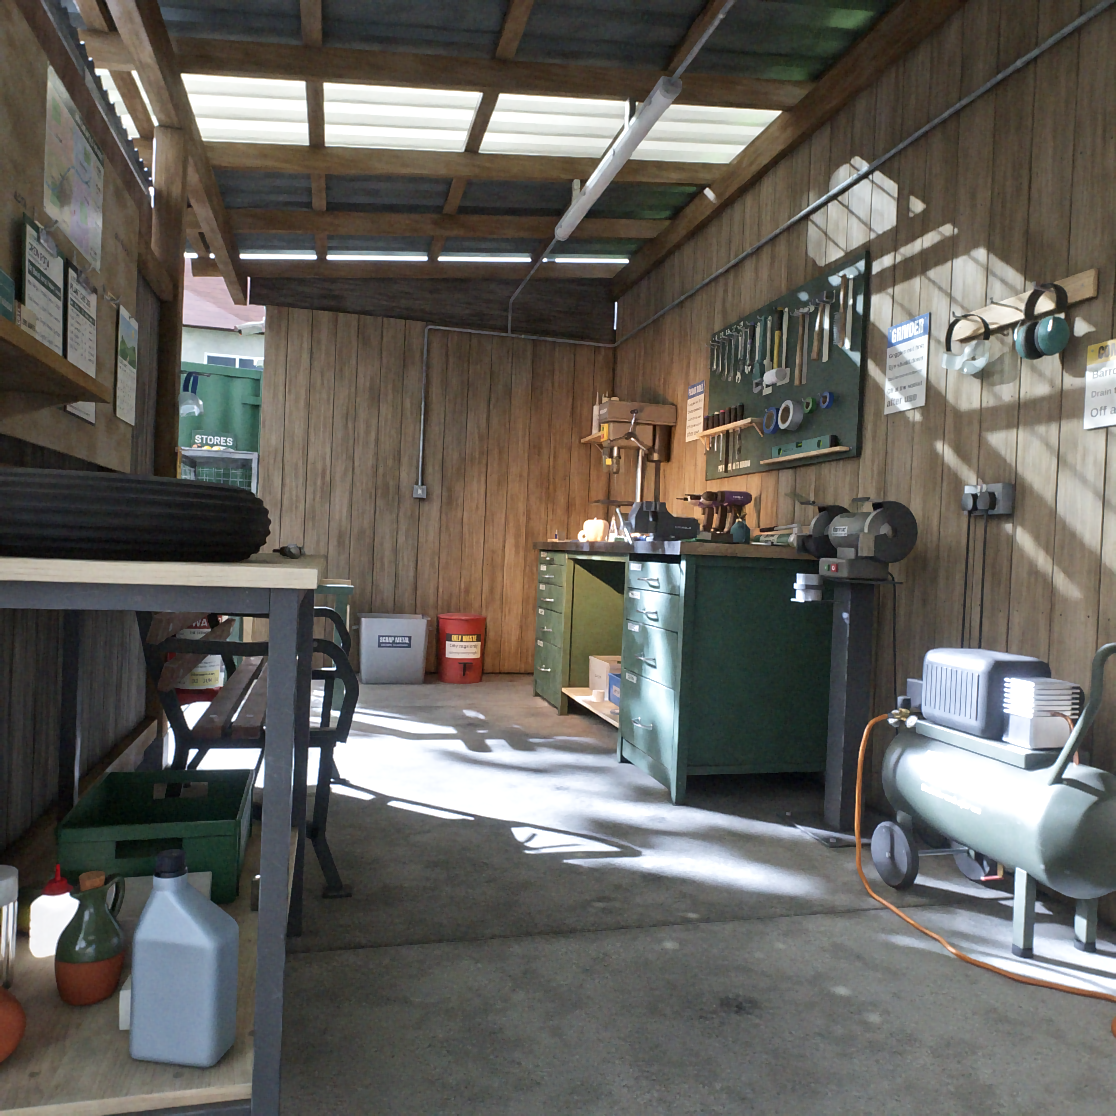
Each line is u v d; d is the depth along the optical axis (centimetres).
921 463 277.7
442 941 185.2
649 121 318.7
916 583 277.9
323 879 215.6
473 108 372.0
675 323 487.2
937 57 277.6
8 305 135.6
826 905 212.6
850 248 321.3
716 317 434.1
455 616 533.3
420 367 559.9
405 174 398.5
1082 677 215.5
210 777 173.7
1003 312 243.0
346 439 549.0
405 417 558.2
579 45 331.3
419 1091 133.5
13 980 116.2
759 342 374.8
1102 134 215.8
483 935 188.2
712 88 348.4
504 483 575.8
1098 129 217.0
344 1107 129.0
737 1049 148.6
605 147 419.5
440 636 538.6
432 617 565.6
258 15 300.8
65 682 171.3
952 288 266.7
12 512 89.0
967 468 257.4
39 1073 96.5
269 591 94.5
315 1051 142.9
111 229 217.8
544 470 582.6
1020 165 241.7
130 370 239.4
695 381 457.0
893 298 295.6
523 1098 132.9
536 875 224.2
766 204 387.1
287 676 94.9
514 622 579.6
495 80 326.0
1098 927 206.3
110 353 221.4
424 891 210.8
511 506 577.3
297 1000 158.4
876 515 256.3
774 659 303.0
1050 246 230.3
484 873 224.1
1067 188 225.5
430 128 387.6
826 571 273.6
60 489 90.2
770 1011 161.6
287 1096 131.0
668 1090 136.4
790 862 241.8
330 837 246.4
